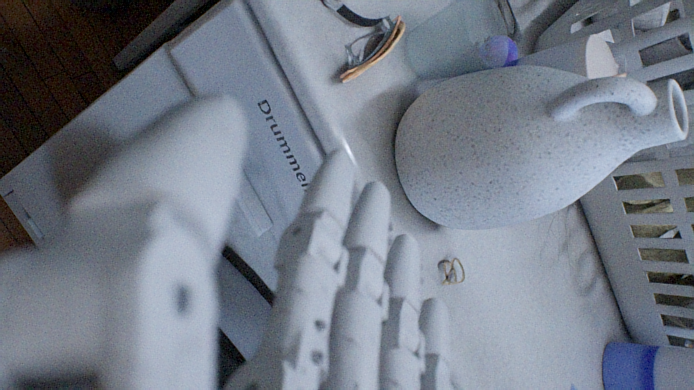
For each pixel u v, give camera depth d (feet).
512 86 1.023
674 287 1.865
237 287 1.654
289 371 0.289
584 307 1.885
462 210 1.117
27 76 3.594
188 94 1.382
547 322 1.666
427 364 0.486
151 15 4.316
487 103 1.033
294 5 1.076
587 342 1.862
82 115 1.871
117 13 4.112
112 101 1.671
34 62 3.637
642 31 2.436
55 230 2.895
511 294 1.531
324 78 1.108
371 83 1.215
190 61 1.279
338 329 0.399
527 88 1.007
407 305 0.487
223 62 1.202
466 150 1.044
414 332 0.473
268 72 1.127
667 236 2.688
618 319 2.104
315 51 1.101
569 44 1.273
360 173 1.149
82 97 3.838
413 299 0.496
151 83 1.468
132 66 4.140
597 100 0.875
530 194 1.023
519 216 1.094
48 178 2.491
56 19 3.781
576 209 1.956
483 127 1.023
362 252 0.467
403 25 1.207
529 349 1.561
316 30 1.112
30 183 2.724
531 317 1.597
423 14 1.410
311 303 0.350
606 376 1.896
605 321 2.005
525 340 1.552
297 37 1.070
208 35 1.185
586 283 1.927
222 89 1.257
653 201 2.054
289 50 1.067
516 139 0.987
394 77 1.280
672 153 1.808
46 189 2.603
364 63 1.121
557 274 1.765
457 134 1.057
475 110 1.043
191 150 0.165
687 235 1.729
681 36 3.158
